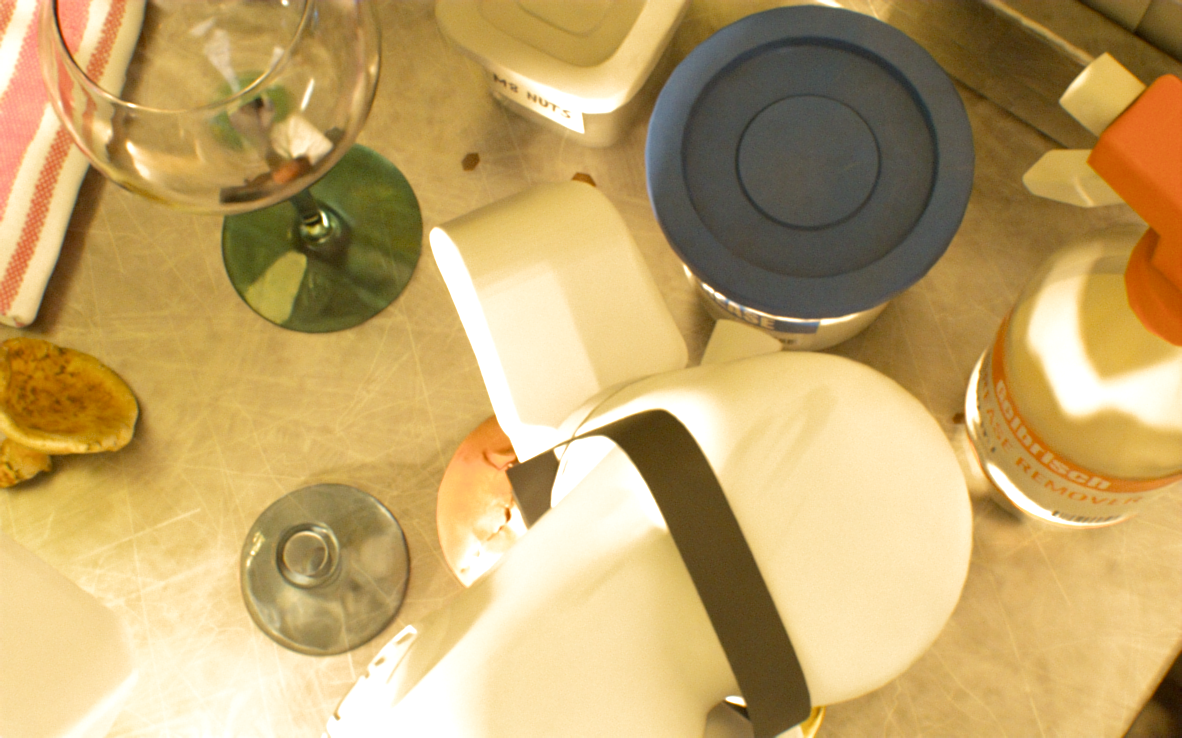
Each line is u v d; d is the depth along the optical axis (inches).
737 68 25.04
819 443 15.15
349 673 26.79
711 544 14.82
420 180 28.72
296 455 27.67
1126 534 26.75
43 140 28.36
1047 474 23.97
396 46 29.33
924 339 27.65
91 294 28.50
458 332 28.05
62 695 13.43
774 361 15.50
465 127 28.91
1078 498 24.33
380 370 27.95
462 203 28.59
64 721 13.29
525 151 28.76
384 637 26.90
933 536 15.32
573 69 25.86
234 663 26.91
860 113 24.81
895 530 15.23
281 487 27.56
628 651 14.88
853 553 15.14
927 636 15.41
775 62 25.06
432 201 28.62
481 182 28.66
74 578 27.36
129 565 27.37
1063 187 20.49
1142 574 26.59
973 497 27.00
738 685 14.80
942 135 24.38
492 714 14.48
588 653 14.72
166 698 26.83
